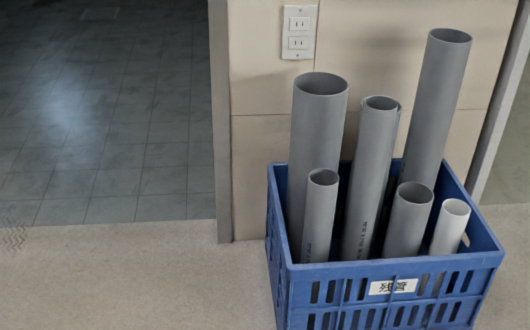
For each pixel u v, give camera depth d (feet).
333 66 3.729
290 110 3.917
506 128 6.423
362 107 3.571
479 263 3.354
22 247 4.545
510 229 4.859
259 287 4.235
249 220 4.543
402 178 3.942
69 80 7.304
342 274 3.280
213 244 4.638
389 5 3.489
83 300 4.077
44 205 5.028
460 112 4.069
